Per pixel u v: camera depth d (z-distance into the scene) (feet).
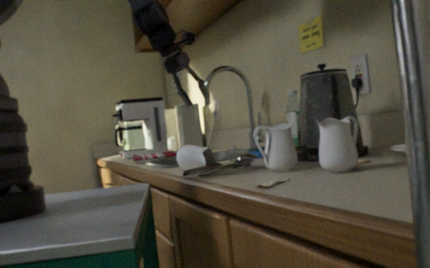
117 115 7.278
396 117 3.498
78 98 9.625
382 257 1.161
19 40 9.163
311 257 1.596
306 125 3.248
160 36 2.825
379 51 3.686
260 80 5.830
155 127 7.324
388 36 3.567
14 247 1.577
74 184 9.511
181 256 3.413
